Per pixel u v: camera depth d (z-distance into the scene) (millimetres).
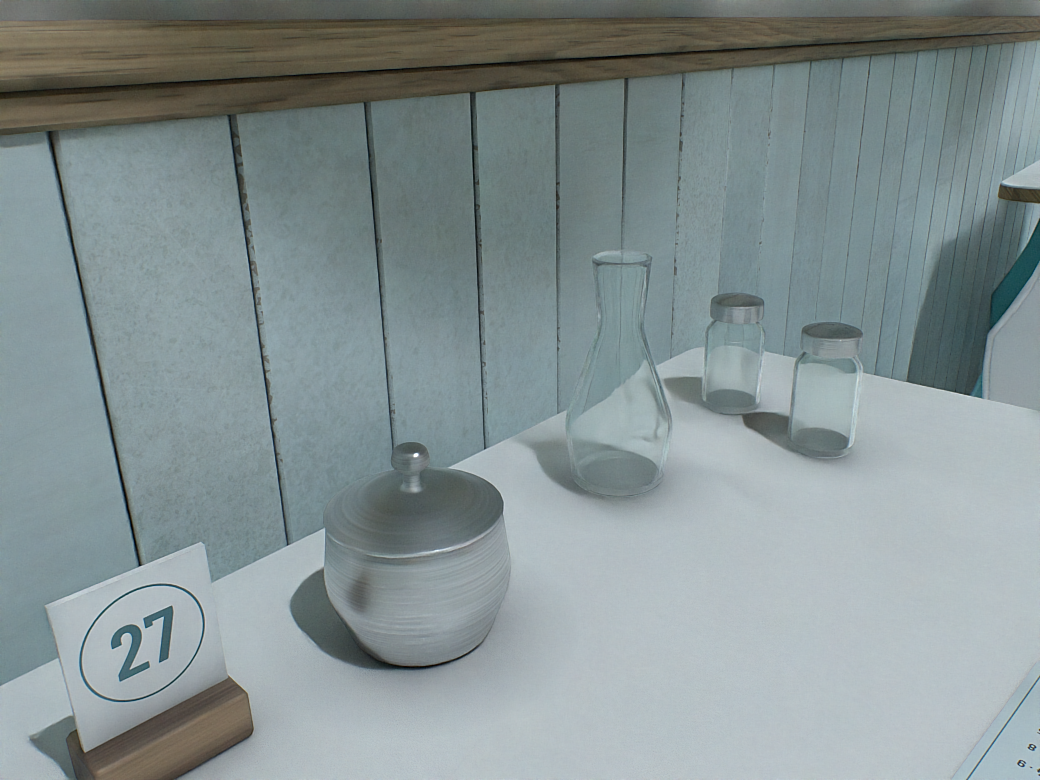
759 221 1016
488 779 337
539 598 445
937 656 397
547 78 665
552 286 738
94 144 428
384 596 372
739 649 405
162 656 337
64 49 395
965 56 1485
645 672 392
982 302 1991
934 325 1714
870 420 636
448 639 385
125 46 415
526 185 683
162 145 455
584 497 540
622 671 393
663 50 765
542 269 722
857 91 1155
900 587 446
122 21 415
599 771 340
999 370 1060
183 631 341
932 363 1767
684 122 842
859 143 1201
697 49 809
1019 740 348
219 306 501
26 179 409
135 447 480
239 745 356
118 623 321
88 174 429
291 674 396
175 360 487
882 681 383
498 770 341
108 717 328
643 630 419
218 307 500
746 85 921
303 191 527
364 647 396
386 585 370
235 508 540
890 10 1200
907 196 1411
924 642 406
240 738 356
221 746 350
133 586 321
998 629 414
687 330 938
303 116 516
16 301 417
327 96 518
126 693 330
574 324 775
